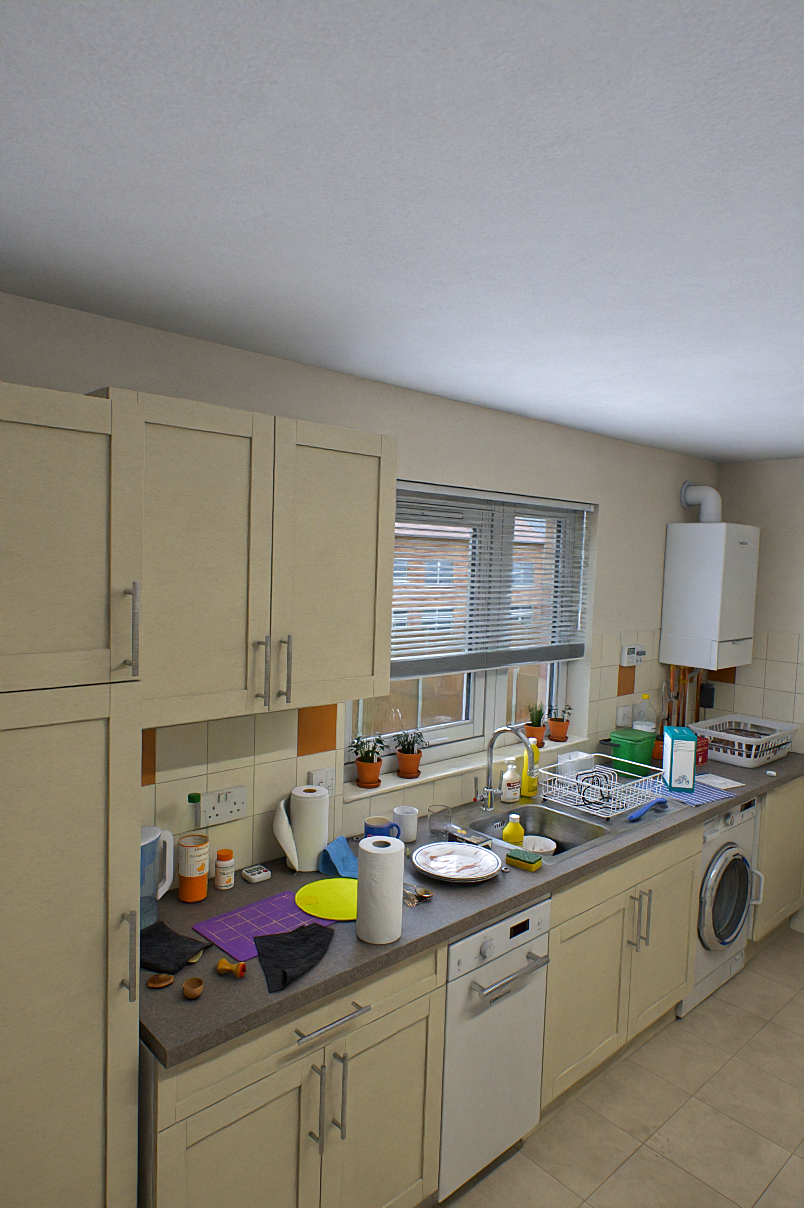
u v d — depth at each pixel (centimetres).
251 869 216.0
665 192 112.3
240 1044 156.2
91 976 136.7
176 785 204.7
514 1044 220.0
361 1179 183.0
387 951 177.6
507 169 107.2
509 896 208.7
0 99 94.4
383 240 132.9
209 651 173.5
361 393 237.6
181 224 129.1
